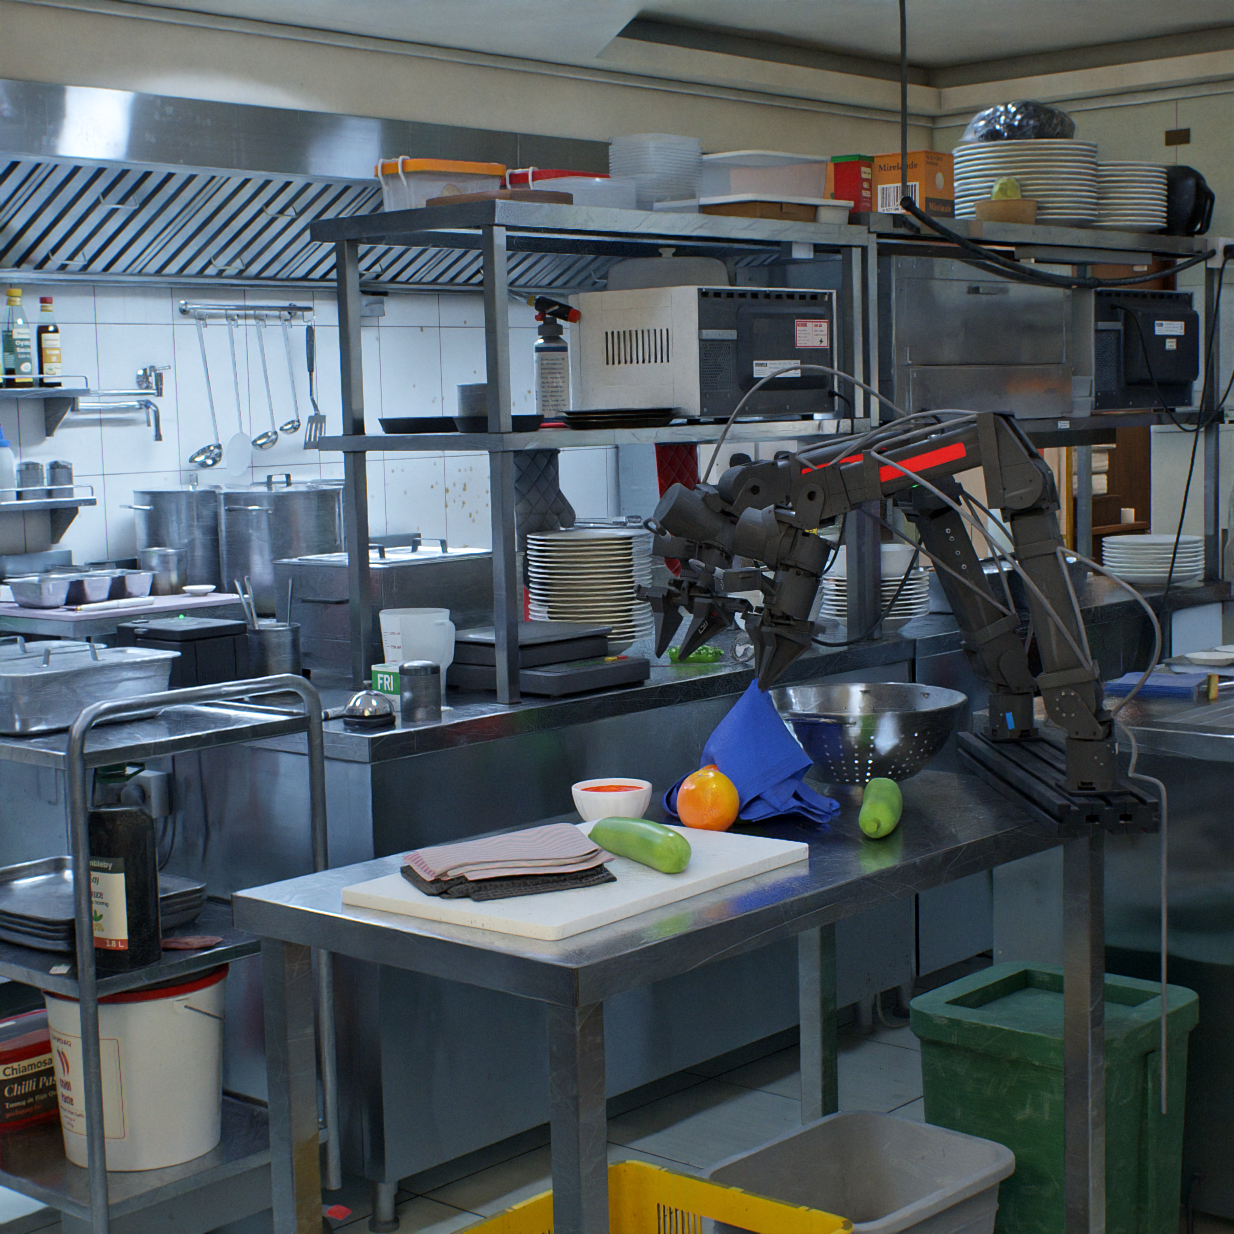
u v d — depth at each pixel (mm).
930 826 2564
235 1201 3279
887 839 2496
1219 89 6287
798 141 6446
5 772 4641
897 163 4522
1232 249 5436
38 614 4842
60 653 3487
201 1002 3268
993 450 2502
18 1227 3617
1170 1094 3110
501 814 3606
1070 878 2745
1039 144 4981
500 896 2183
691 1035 4018
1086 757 2519
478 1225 2506
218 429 5979
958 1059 3078
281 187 5521
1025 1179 3030
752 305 4147
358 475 3871
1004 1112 3037
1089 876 2727
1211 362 5554
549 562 4259
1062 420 4969
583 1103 2022
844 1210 2959
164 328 5826
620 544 4234
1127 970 3323
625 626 4255
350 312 3837
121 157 4639
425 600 4012
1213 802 3200
